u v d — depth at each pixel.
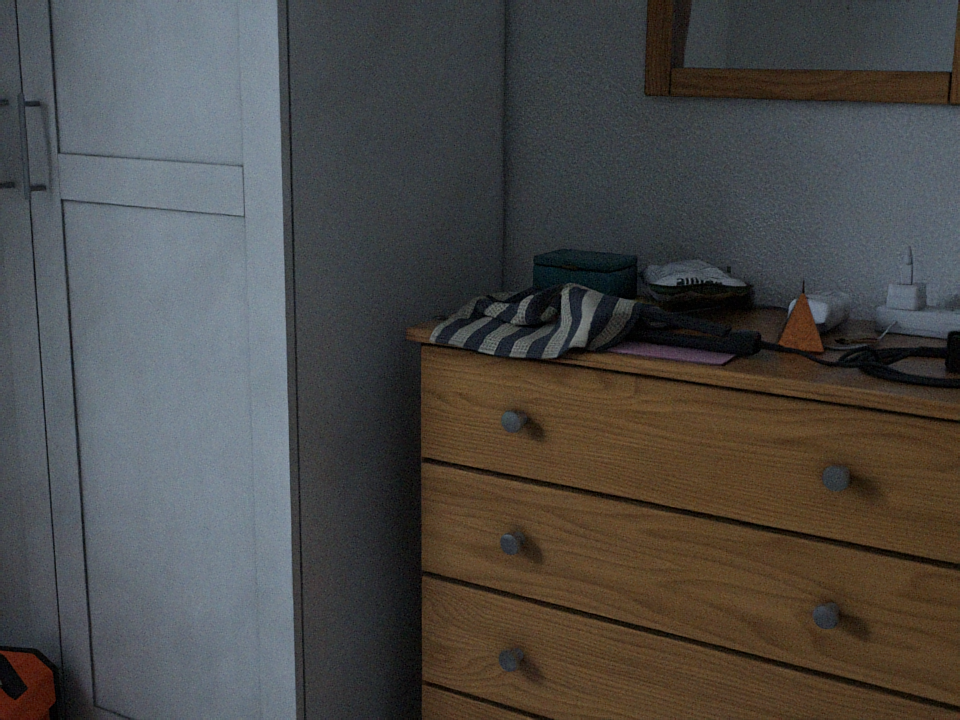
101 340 2.075
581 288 1.874
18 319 2.163
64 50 1.996
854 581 1.642
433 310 2.167
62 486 2.185
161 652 2.140
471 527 1.940
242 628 2.030
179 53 1.875
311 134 1.851
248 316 1.894
